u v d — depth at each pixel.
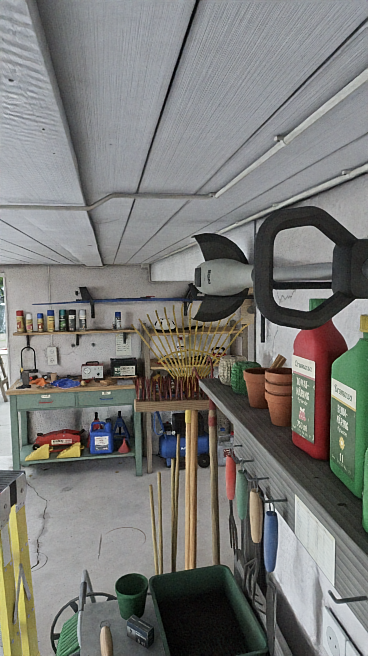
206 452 4.189
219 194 0.839
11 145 0.478
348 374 0.560
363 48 0.335
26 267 4.124
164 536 3.057
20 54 0.290
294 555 1.058
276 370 0.866
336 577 0.703
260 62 0.356
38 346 4.214
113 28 0.304
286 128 0.508
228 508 3.420
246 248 1.347
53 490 3.754
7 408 6.224
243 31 0.312
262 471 1.032
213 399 1.063
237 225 1.311
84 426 4.363
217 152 0.602
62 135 0.446
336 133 0.528
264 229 0.486
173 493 1.373
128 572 2.687
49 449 3.904
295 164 0.667
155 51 0.334
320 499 0.550
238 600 1.167
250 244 1.307
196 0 0.287
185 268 2.399
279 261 1.095
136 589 1.242
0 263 3.901
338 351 0.649
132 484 3.843
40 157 0.524
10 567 1.834
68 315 4.230
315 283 0.622
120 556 2.843
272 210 1.034
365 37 0.320
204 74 0.376
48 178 0.632
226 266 1.039
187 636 1.112
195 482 1.505
